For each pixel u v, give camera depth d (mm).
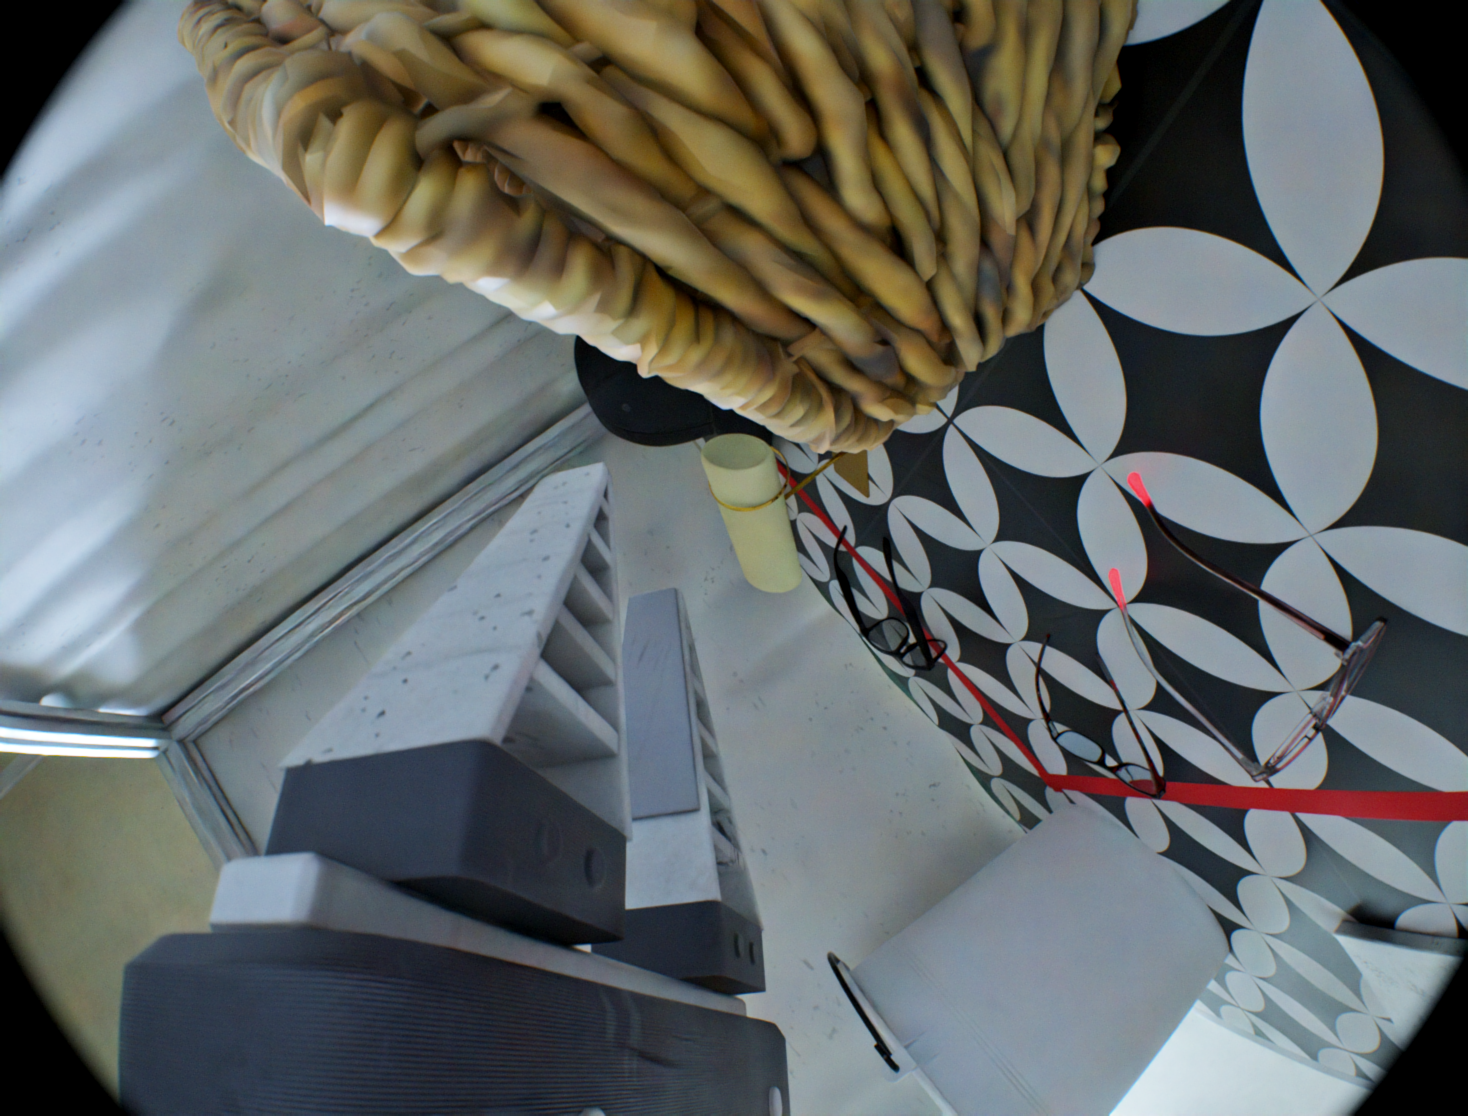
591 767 96
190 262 473
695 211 168
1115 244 291
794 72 160
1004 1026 577
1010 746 792
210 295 512
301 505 820
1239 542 336
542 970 61
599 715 92
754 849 949
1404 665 289
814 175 185
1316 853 426
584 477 126
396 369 735
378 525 969
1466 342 193
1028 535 494
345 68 115
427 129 123
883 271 210
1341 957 465
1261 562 331
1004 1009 586
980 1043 572
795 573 667
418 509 996
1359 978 457
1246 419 290
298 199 496
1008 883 681
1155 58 224
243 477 697
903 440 554
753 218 177
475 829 60
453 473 997
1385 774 335
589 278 152
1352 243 209
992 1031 576
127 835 1348
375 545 986
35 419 472
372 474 861
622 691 104
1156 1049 595
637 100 142
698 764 136
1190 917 609
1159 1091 959
